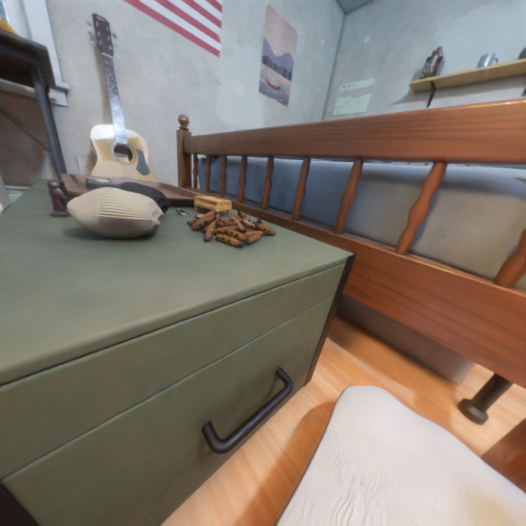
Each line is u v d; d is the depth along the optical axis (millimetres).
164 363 145
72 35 1045
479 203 333
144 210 221
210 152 847
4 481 104
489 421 445
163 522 243
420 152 336
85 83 1137
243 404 264
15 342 96
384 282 417
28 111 1046
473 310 322
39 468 113
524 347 289
